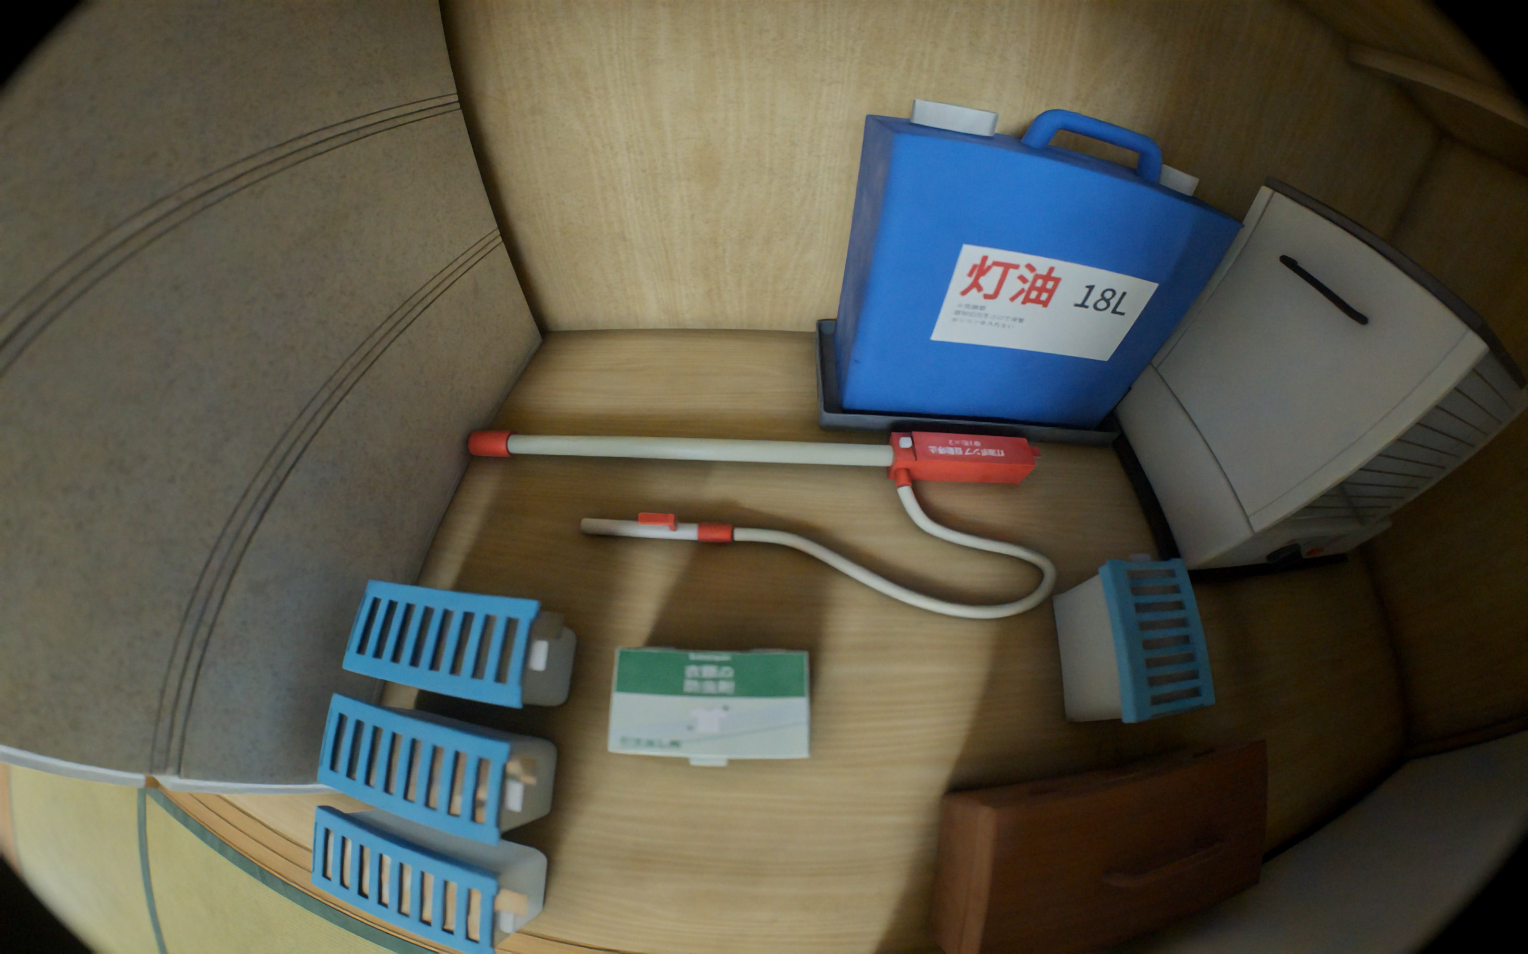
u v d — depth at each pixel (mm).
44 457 69
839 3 261
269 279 216
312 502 297
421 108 285
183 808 170
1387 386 169
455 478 515
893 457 512
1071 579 444
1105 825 199
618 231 559
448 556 459
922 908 231
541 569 454
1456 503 231
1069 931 138
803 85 365
